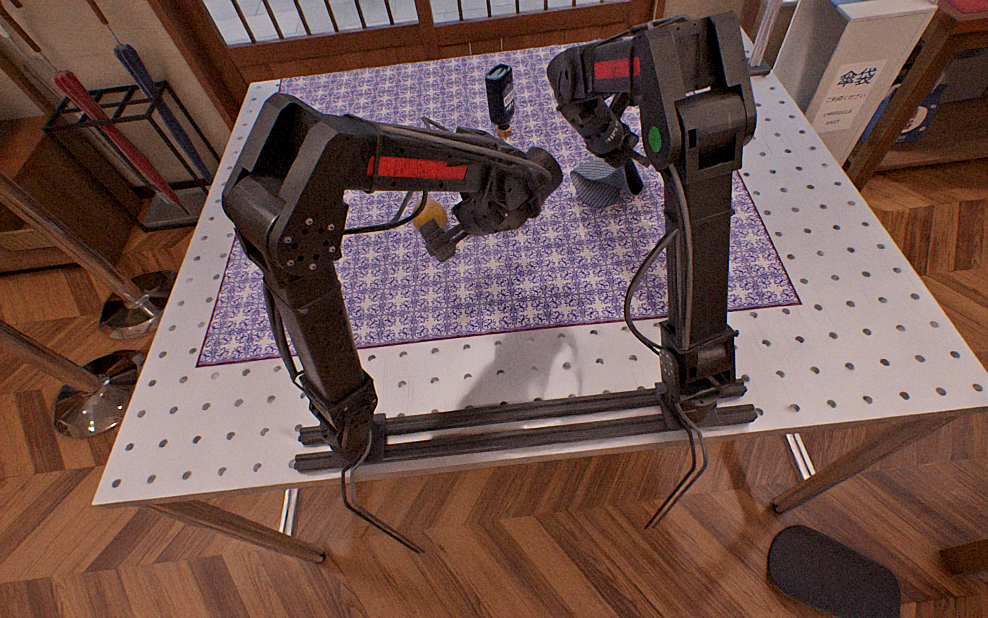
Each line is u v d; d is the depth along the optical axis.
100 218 1.902
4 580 1.318
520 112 1.103
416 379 0.746
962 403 0.664
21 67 1.679
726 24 0.423
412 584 1.240
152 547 1.337
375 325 0.807
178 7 1.655
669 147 0.433
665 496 1.313
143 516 1.386
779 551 1.208
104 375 1.610
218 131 1.950
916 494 1.270
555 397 0.713
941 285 1.615
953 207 1.796
